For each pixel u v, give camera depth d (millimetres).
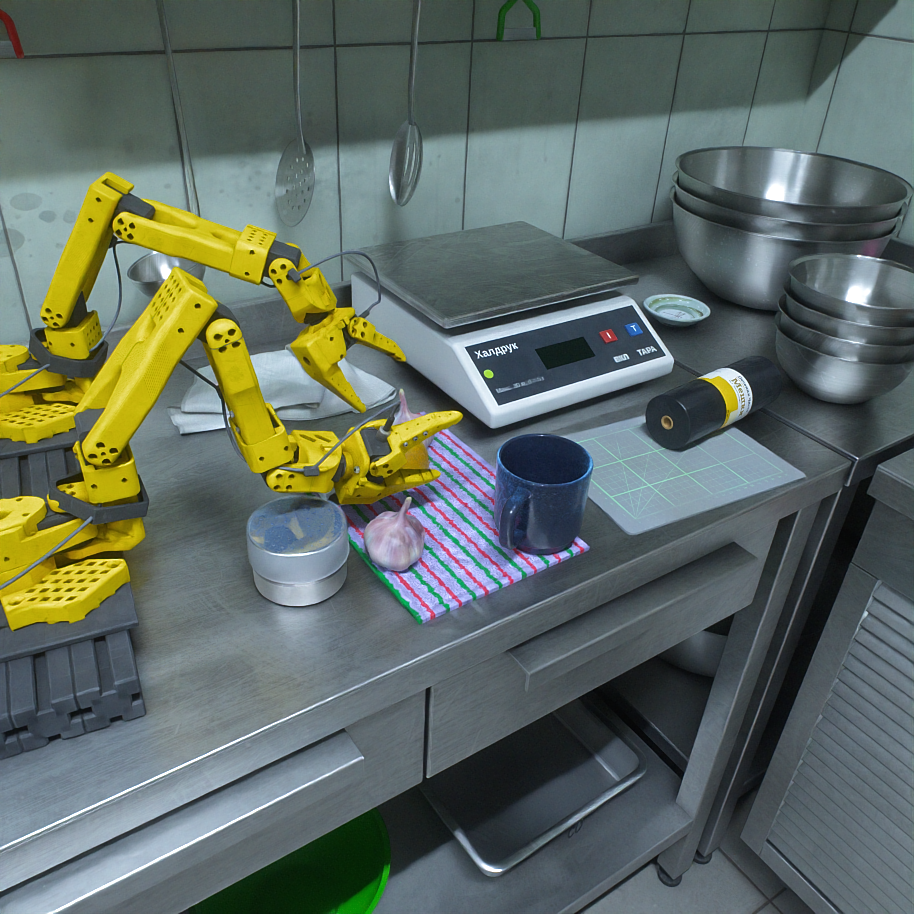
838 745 1126
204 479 839
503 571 735
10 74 828
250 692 615
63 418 806
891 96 1388
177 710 599
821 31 1451
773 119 1493
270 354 1035
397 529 714
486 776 1313
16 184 878
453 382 954
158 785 556
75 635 592
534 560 749
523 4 1106
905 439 978
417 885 1162
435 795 1209
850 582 1023
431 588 712
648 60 1269
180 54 905
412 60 982
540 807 1272
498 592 719
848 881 1172
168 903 640
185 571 723
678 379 1071
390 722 688
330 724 628
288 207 994
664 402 901
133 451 875
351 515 792
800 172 1378
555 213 1314
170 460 864
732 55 1361
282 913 1120
